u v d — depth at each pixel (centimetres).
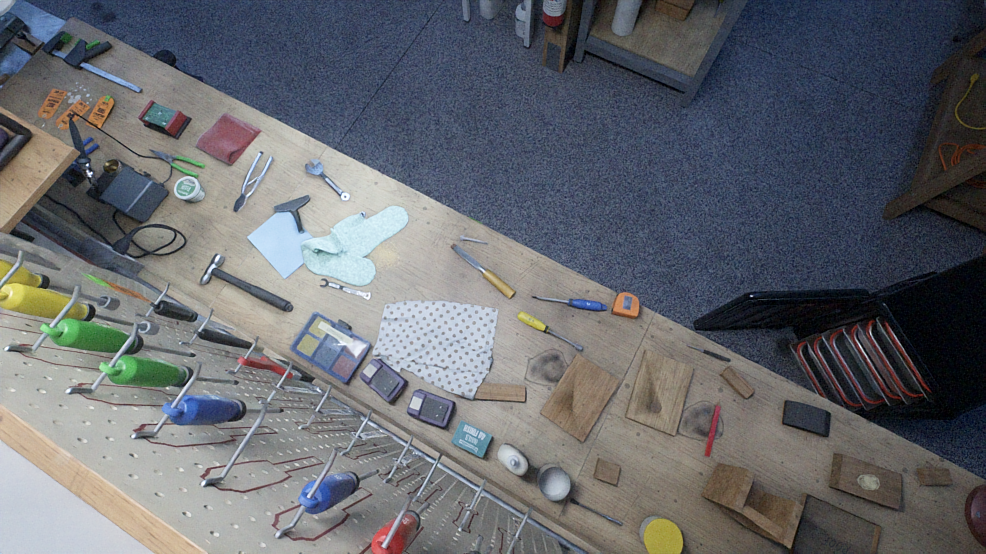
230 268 151.2
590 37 261.3
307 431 72.9
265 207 157.1
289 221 154.9
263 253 151.8
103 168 158.7
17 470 32.8
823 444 131.2
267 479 47.6
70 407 39.5
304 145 163.6
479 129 267.1
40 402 37.6
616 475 128.6
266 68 283.4
